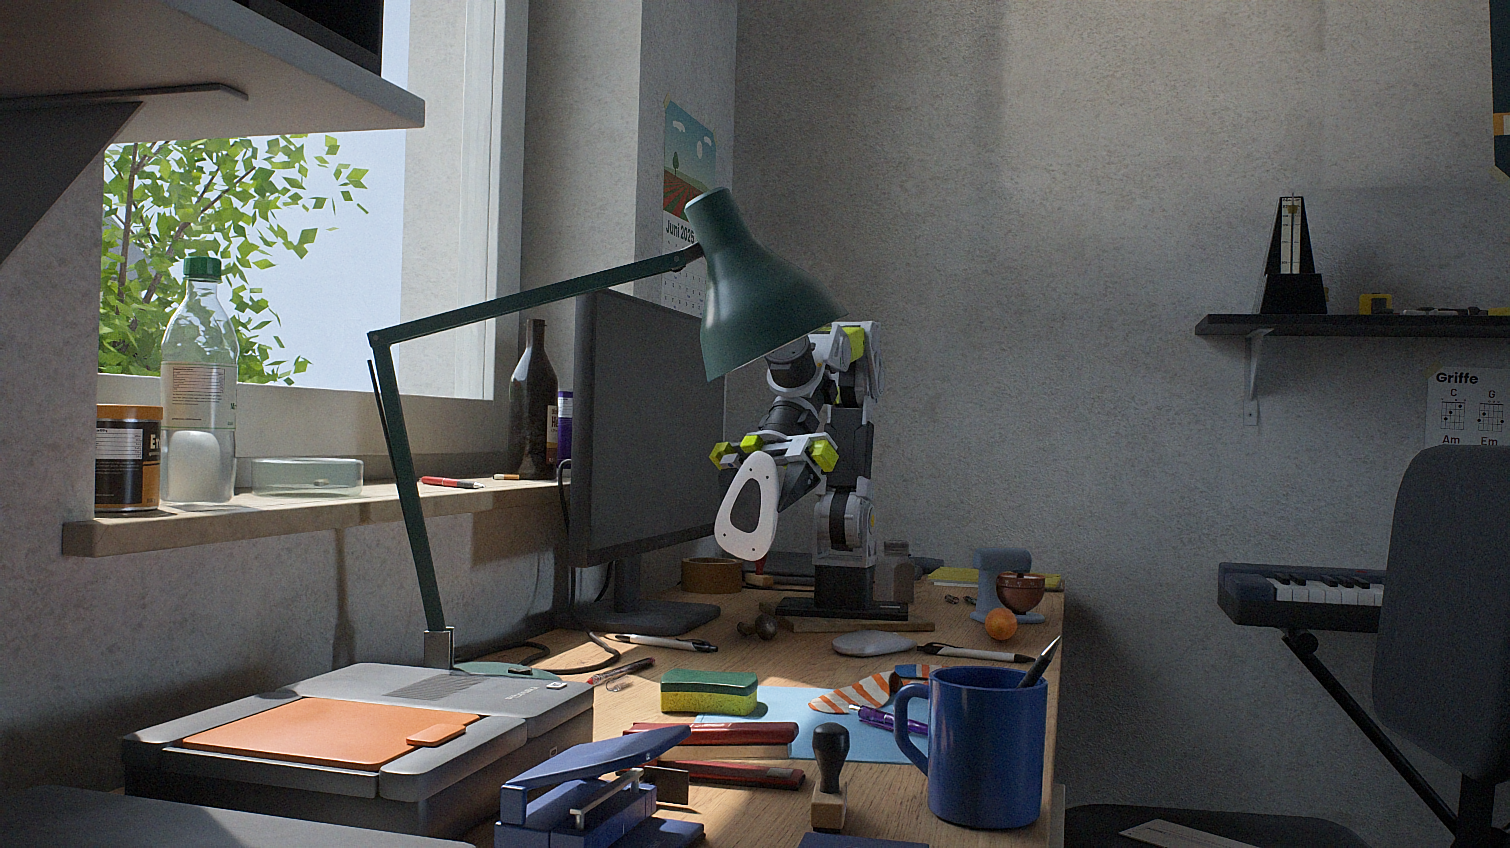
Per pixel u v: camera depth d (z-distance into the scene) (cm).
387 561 126.1
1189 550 223.3
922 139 236.5
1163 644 224.4
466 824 76.1
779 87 244.1
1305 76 218.3
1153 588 224.9
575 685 96.1
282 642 109.4
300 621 111.9
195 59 60.4
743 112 246.1
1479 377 210.5
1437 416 212.3
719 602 183.8
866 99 239.5
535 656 134.6
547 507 164.3
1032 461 230.8
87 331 86.5
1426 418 212.7
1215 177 222.3
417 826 71.1
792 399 144.5
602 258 195.1
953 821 81.2
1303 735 217.9
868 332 163.6
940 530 235.3
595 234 195.4
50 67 62.2
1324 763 217.0
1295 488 218.5
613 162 194.6
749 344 110.2
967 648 149.7
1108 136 227.3
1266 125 220.0
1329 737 216.8
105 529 84.8
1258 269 220.3
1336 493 216.7
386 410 113.3
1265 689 219.7
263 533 101.8
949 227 235.1
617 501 146.2
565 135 196.8
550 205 197.5
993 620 152.0
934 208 235.9
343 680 95.2
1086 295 228.3
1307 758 217.7
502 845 69.9
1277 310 202.1
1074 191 228.9
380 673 98.3
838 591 165.8
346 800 71.7
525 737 84.2
